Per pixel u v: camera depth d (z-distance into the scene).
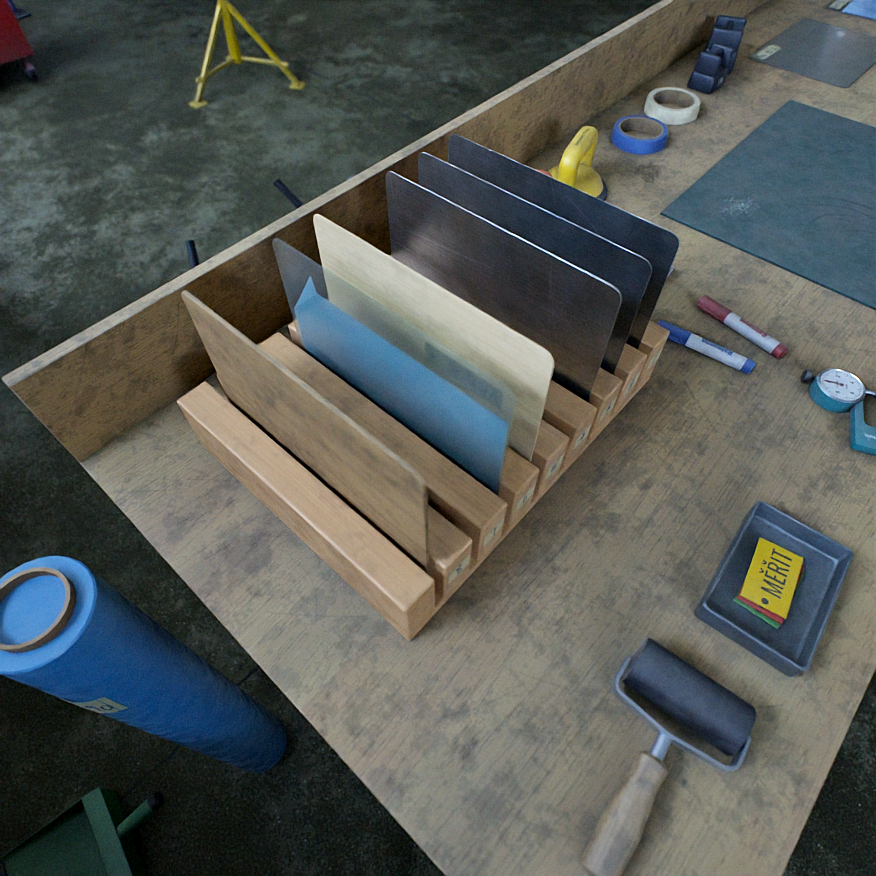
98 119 2.891
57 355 0.601
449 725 0.526
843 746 1.276
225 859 1.167
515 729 0.523
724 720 0.485
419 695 0.540
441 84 3.083
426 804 0.491
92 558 1.542
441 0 3.753
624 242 0.604
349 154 2.689
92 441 0.688
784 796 0.493
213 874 1.153
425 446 0.594
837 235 0.926
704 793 0.494
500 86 3.066
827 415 0.725
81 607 0.562
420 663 0.557
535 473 0.576
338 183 2.553
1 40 2.895
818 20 1.423
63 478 1.686
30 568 0.585
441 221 0.619
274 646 0.567
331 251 0.608
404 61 3.245
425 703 0.536
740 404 0.736
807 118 1.139
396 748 0.515
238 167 2.632
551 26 3.507
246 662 1.387
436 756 0.511
